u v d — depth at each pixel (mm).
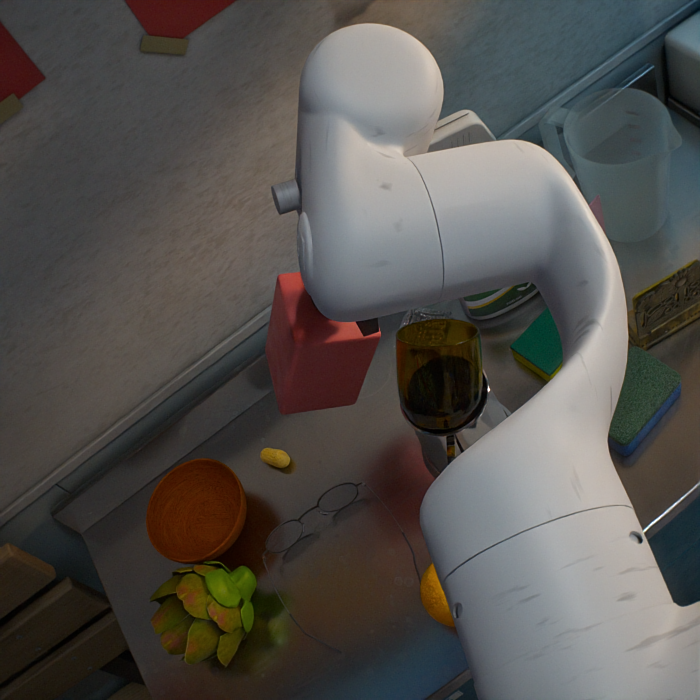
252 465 948
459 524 308
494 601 289
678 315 832
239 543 900
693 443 778
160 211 783
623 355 352
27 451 884
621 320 354
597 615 272
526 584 284
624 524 298
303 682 790
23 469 898
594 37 926
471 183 388
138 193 757
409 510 851
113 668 1197
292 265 917
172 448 968
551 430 312
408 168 393
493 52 866
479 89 890
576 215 380
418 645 771
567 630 271
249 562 883
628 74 993
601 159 1004
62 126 674
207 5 670
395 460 888
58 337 812
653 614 275
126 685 1299
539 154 400
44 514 957
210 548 894
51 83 644
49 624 1009
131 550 944
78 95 664
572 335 375
